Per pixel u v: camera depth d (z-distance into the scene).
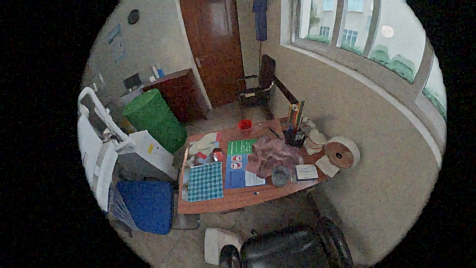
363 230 0.339
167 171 0.924
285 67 1.061
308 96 0.795
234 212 0.957
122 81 1.140
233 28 1.480
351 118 0.464
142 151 0.669
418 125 0.178
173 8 0.897
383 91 0.322
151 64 1.243
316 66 0.630
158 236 0.600
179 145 1.517
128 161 0.634
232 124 1.900
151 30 0.961
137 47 1.007
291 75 0.980
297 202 1.014
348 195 0.506
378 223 0.261
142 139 0.693
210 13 1.189
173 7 0.887
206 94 2.125
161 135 1.219
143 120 0.967
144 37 0.972
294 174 0.570
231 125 1.882
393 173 0.257
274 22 1.013
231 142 0.733
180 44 1.283
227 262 0.290
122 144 0.535
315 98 0.719
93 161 0.167
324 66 0.564
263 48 1.643
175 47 1.283
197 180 0.542
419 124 0.180
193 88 1.575
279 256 0.383
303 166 0.600
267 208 0.988
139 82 1.331
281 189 0.516
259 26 1.270
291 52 0.874
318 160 0.592
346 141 0.443
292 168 0.592
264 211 0.967
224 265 0.268
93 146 0.193
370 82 0.375
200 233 0.761
